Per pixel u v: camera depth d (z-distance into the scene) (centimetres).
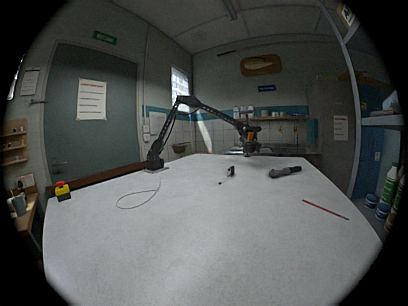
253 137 80.8
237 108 185.8
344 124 88.9
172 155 183.5
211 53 197.4
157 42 135.6
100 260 13.9
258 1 78.8
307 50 119.1
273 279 11.7
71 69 55.1
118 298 7.9
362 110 70.5
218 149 223.0
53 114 50.2
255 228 25.1
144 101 131.2
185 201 40.6
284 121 163.1
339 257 9.3
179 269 15.9
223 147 217.8
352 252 8.1
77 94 66.2
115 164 105.3
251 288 11.2
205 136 231.6
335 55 94.9
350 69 21.5
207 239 23.4
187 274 14.9
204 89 217.3
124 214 31.2
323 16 58.5
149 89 137.9
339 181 98.6
